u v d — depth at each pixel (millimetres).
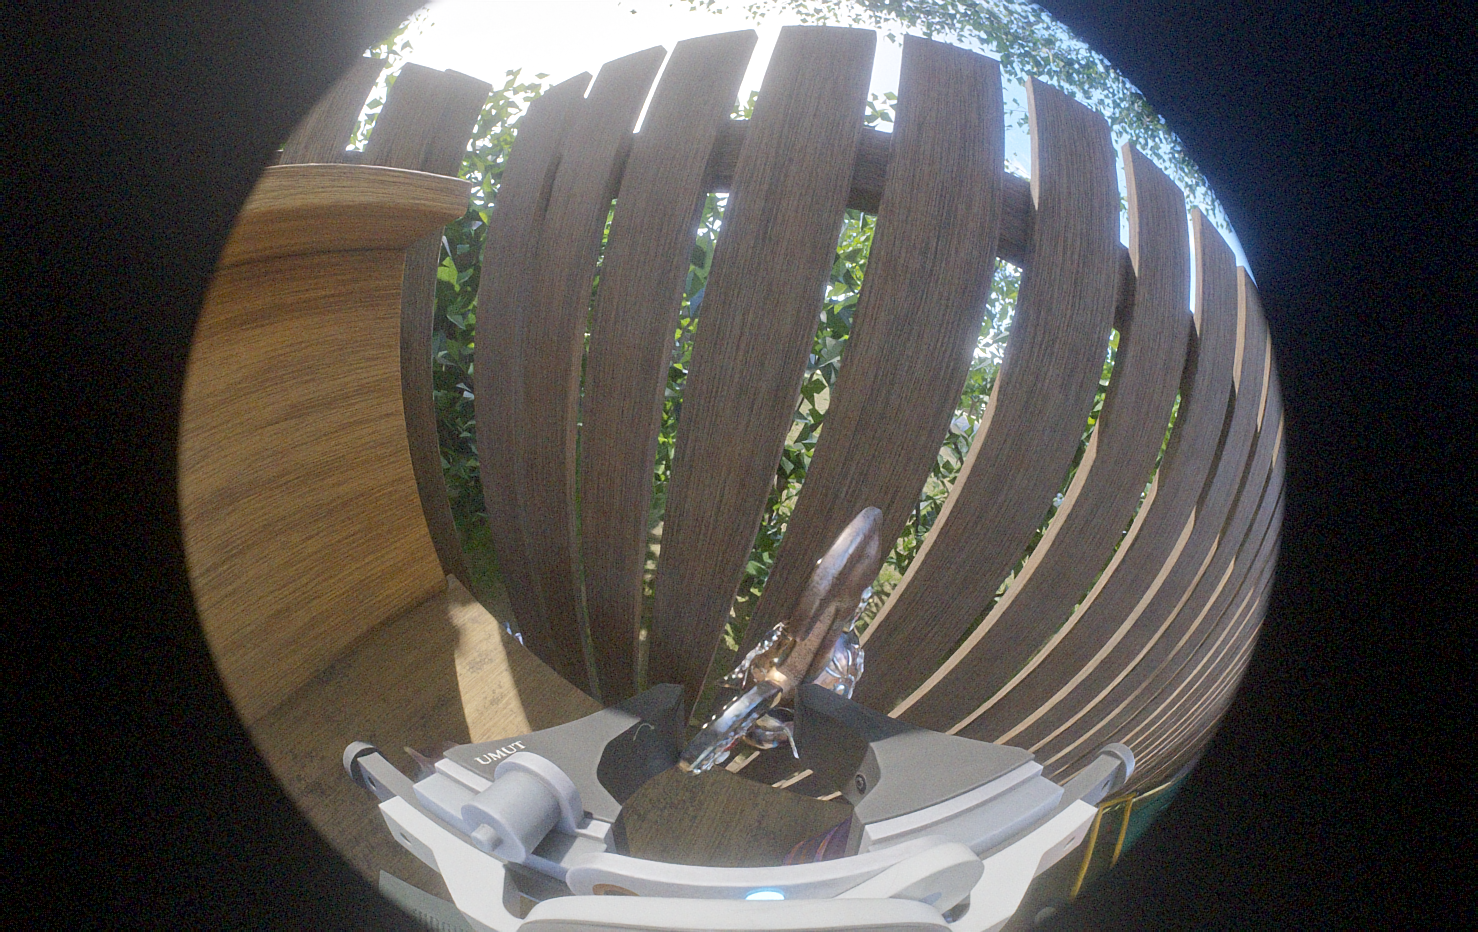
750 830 137
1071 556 172
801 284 198
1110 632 156
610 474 318
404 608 200
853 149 147
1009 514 189
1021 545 190
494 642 229
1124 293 102
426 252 239
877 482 223
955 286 160
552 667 613
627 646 423
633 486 311
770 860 112
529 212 254
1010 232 138
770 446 245
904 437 206
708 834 130
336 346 101
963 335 169
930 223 150
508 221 268
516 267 283
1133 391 115
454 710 151
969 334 167
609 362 276
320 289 70
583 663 514
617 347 268
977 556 208
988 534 200
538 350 303
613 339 267
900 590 245
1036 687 207
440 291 742
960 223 141
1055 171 86
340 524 130
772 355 222
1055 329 137
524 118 226
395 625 184
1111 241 84
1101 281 104
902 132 127
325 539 115
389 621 180
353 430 134
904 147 132
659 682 428
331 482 120
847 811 152
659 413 286
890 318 184
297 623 74
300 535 91
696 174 192
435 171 178
